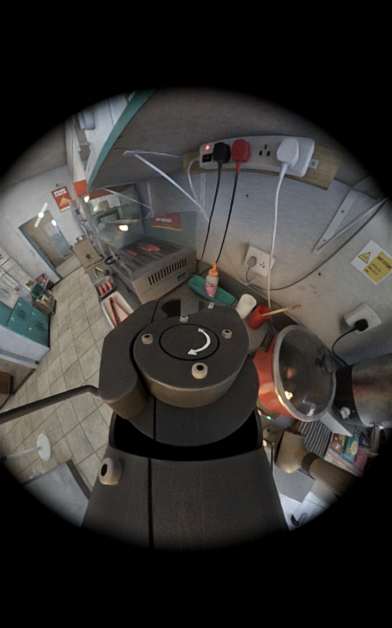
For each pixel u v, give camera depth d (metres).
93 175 0.142
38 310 1.213
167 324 0.051
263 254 0.306
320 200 0.095
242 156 0.073
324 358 0.140
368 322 0.110
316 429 0.175
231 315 0.064
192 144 0.090
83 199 0.271
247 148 0.060
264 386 0.219
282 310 0.326
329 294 0.210
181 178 0.282
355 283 0.126
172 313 0.102
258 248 0.321
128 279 0.386
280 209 0.185
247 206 0.245
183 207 0.400
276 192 0.094
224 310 0.071
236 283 0.488
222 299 0.550
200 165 0.128
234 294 0.541
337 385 0.171
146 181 0.363
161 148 0.099
